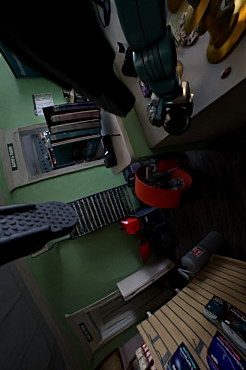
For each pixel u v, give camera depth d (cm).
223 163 107.7
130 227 201.1
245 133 81.7
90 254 223.0
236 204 106.7
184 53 33.5
